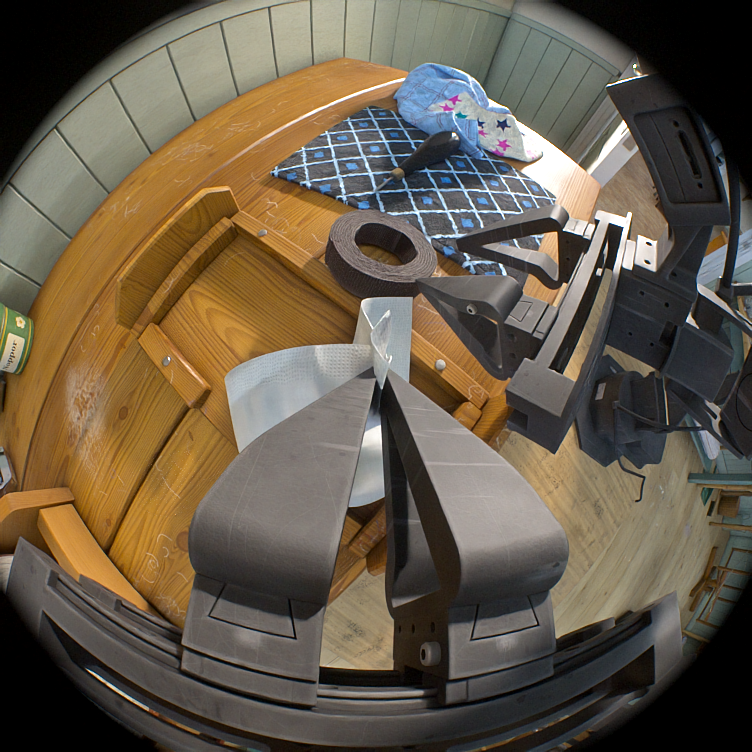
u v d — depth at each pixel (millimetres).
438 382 208
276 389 128
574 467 415
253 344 211
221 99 270
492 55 557
